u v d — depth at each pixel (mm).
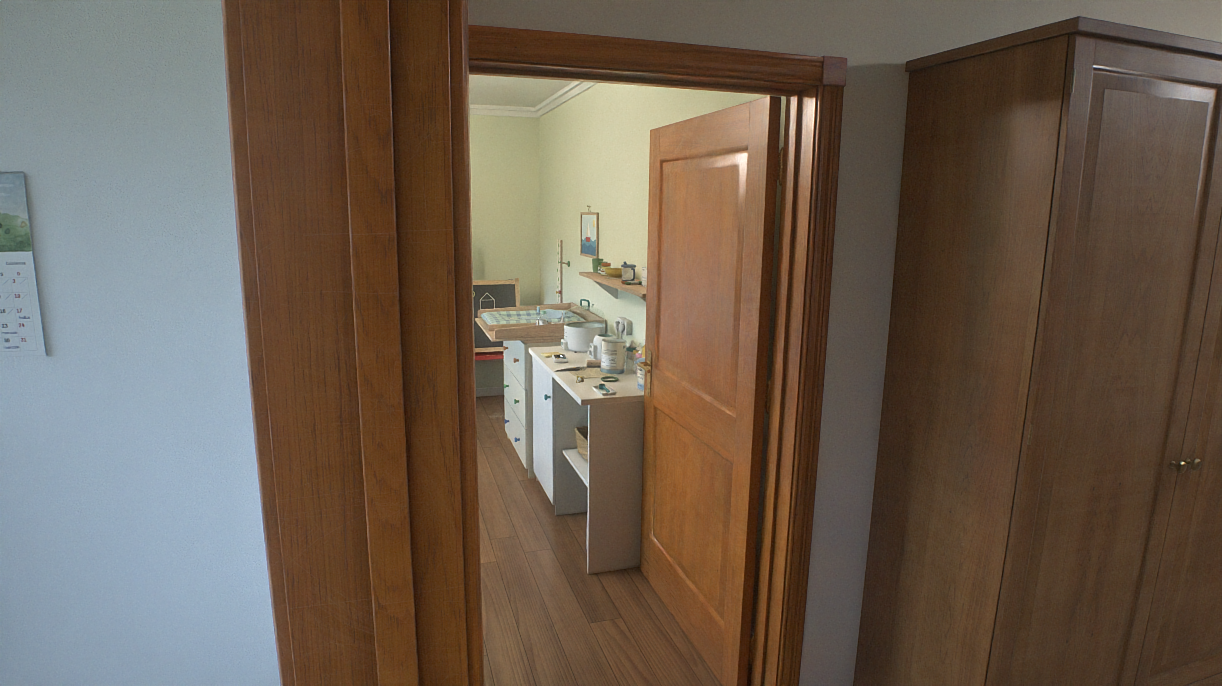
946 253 1816
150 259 1451
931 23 1920
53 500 1475
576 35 1614
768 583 2192
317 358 544
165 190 1436
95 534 1514
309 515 564
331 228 529
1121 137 1517
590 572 3238
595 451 3131
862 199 1955
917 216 1911
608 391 3147
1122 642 1872
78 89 1354
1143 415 1710
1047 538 1682
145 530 1545
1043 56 1504
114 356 1463
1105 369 1635
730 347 2301
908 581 2005
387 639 591
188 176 1445
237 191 510
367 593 591
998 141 1636
